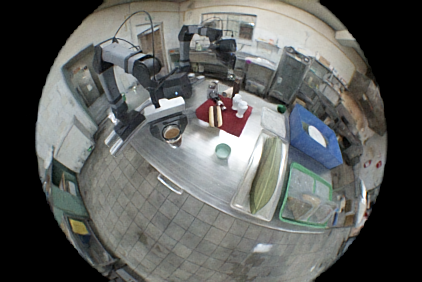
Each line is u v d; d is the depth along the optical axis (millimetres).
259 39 1366
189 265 465
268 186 312
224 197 326
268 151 401
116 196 831
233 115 566
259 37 1322
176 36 2030
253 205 284
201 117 543
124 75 1569
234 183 357
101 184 850
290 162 408
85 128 1027
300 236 552
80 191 575
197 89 725
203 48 2272
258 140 460
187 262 493
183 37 378
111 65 171
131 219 711
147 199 915
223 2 791
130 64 150
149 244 565
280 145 426
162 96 247
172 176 360
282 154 433
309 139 356
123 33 723
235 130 503
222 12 1121
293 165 390
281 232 684
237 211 295
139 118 469
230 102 639
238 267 444
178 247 618
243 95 710
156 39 2708
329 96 1268
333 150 373
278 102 2225
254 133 500
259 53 1777
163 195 976
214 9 1062
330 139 434
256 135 493
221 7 961
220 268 451
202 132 487
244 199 320
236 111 588
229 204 311
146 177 1071
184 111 535
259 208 271
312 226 177
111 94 250
